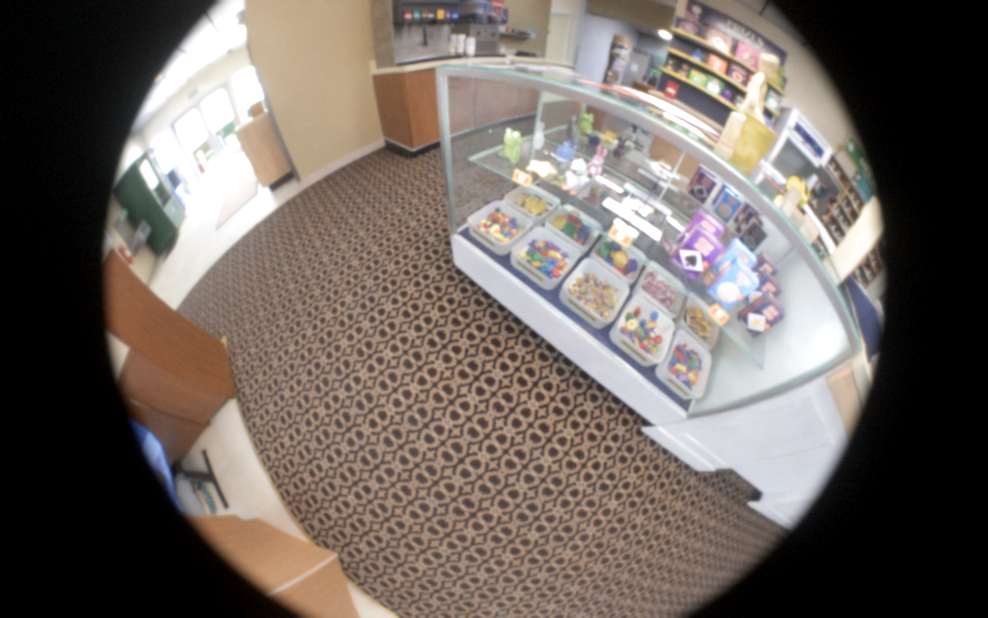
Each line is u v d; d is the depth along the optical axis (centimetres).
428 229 139.5
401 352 95.9
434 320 105.9
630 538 45.6
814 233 14.8
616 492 61.6
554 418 82.9
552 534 52.4
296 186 175.1
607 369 74.0
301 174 160.5
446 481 66.2
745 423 32.1
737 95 113.4
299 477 53.8
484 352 98.6
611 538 47.6
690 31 93.1
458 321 106.4
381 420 77.8
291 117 118.4
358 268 120.4
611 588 27.6
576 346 80.0
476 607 26.3
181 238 135.8
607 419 81.7
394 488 61.6
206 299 94.2
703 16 68.5
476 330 104.3
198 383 41.9
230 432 52.3
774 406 23.5
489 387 89.9
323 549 33.0
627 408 84.0
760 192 17.2
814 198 78.2
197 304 89.6
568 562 42.4
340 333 97.8
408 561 40.7
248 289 105.3
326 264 120.9
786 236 15.8
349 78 134.2
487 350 99.2
